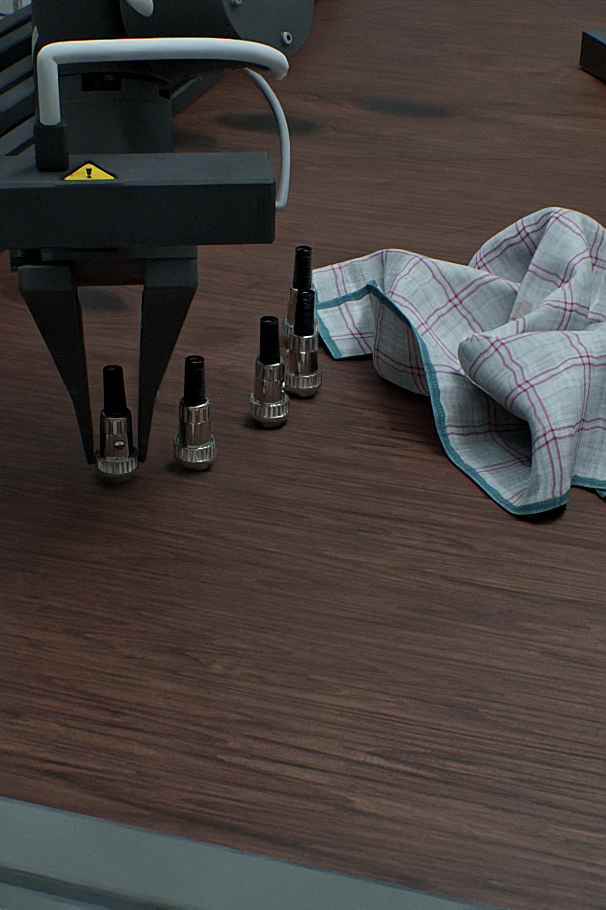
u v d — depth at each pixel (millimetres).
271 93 747
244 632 666
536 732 615
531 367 765
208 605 682
